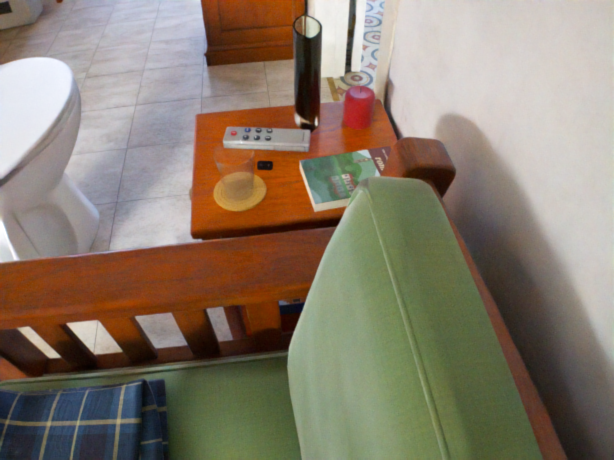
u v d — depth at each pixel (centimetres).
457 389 30.8
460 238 50.2
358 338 39.2
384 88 98.6
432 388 31.1
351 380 40.4
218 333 127.8
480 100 57.7
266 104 196.9
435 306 35.1
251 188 80.6
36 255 120.3
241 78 210.2
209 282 65.4
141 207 157.9
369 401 36.4
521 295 53.0
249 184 81.2
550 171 44.7
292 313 115.8
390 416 33.1
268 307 80.7
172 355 92.1
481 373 32.0
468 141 62.8
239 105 196.4
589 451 41.0
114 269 66.5
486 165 58.5
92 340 125.2
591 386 40.7
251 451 66.9
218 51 211.7
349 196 77.5
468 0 56.5
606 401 38.5
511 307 55.7
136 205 158.5
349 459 40.5
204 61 220.4
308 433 55.4
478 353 33.1
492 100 54.6
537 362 50.4
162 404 70.7
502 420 29.9
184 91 203.5
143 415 68.6
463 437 28.6
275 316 83.7
